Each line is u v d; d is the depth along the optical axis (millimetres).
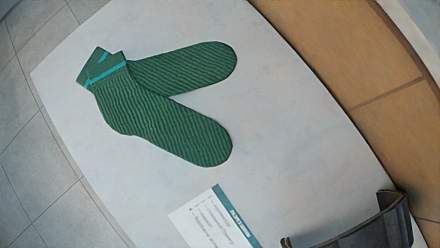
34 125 1162
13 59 1211
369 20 252
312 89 438
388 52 257
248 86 439
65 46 450
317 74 444
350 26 288
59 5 1247
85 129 430
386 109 327
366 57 300
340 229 408
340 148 425
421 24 161
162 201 416
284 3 377
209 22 453
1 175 1127
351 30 291
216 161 420
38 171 1133
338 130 429
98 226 1103
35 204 1111
